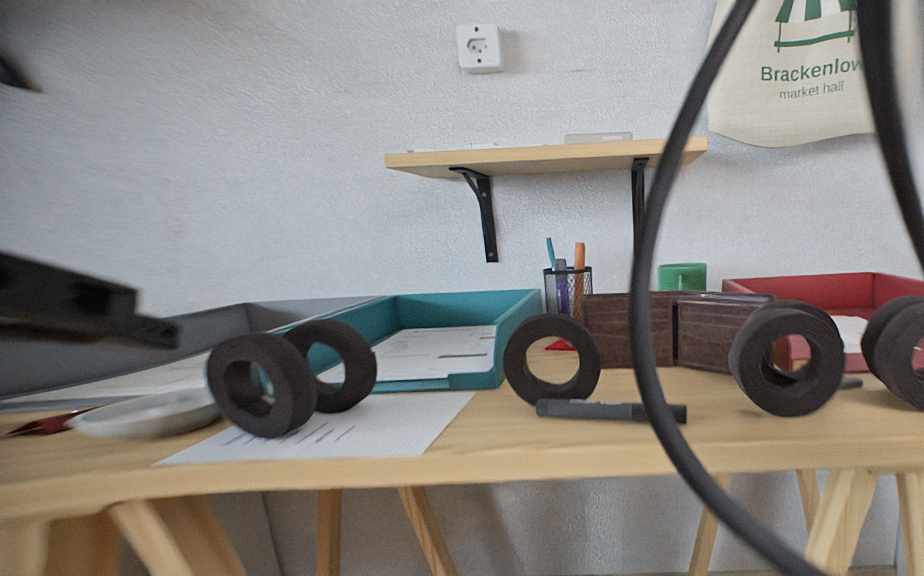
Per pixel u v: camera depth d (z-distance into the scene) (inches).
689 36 31.51
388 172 33.84
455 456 15.28
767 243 34.61
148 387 23.55
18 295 9.06
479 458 15.27
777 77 29.07
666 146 6.26
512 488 39.67
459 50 30.75
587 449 15.17
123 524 18.22
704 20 31.27
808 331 15.96
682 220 34.30
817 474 38.92
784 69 29.03
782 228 34.34
